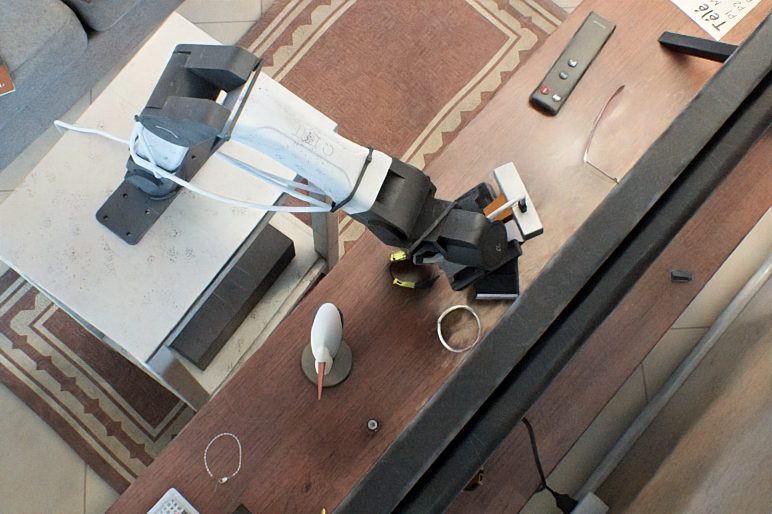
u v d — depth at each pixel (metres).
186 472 1.352
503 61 2.462
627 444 2.133
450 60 2.460
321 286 1.426
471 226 1.116
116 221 1.426
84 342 2.248
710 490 1.381
